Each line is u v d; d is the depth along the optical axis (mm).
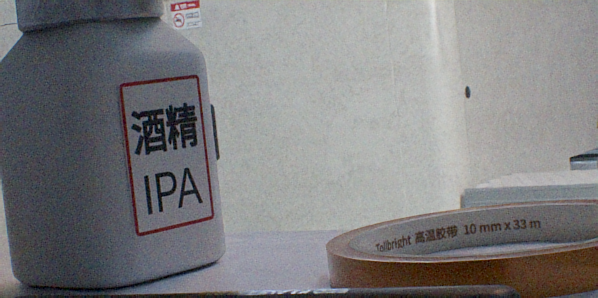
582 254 291
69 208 366
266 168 2577
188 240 381
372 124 2434
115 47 367
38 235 377
